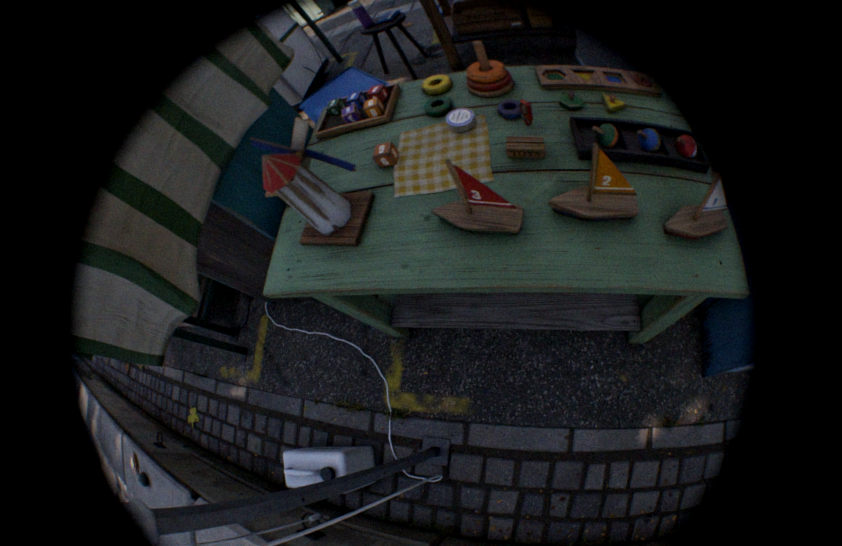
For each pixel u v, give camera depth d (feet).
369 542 2.983
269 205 2.561
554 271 1.570
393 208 2.027
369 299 3.129
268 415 4.732
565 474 3.088
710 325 2.530
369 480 2.143
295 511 3.496
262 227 2.514
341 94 4.545
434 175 1.978
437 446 3.672
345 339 4.491
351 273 2.016
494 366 3.688
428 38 5.937
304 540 2.737
